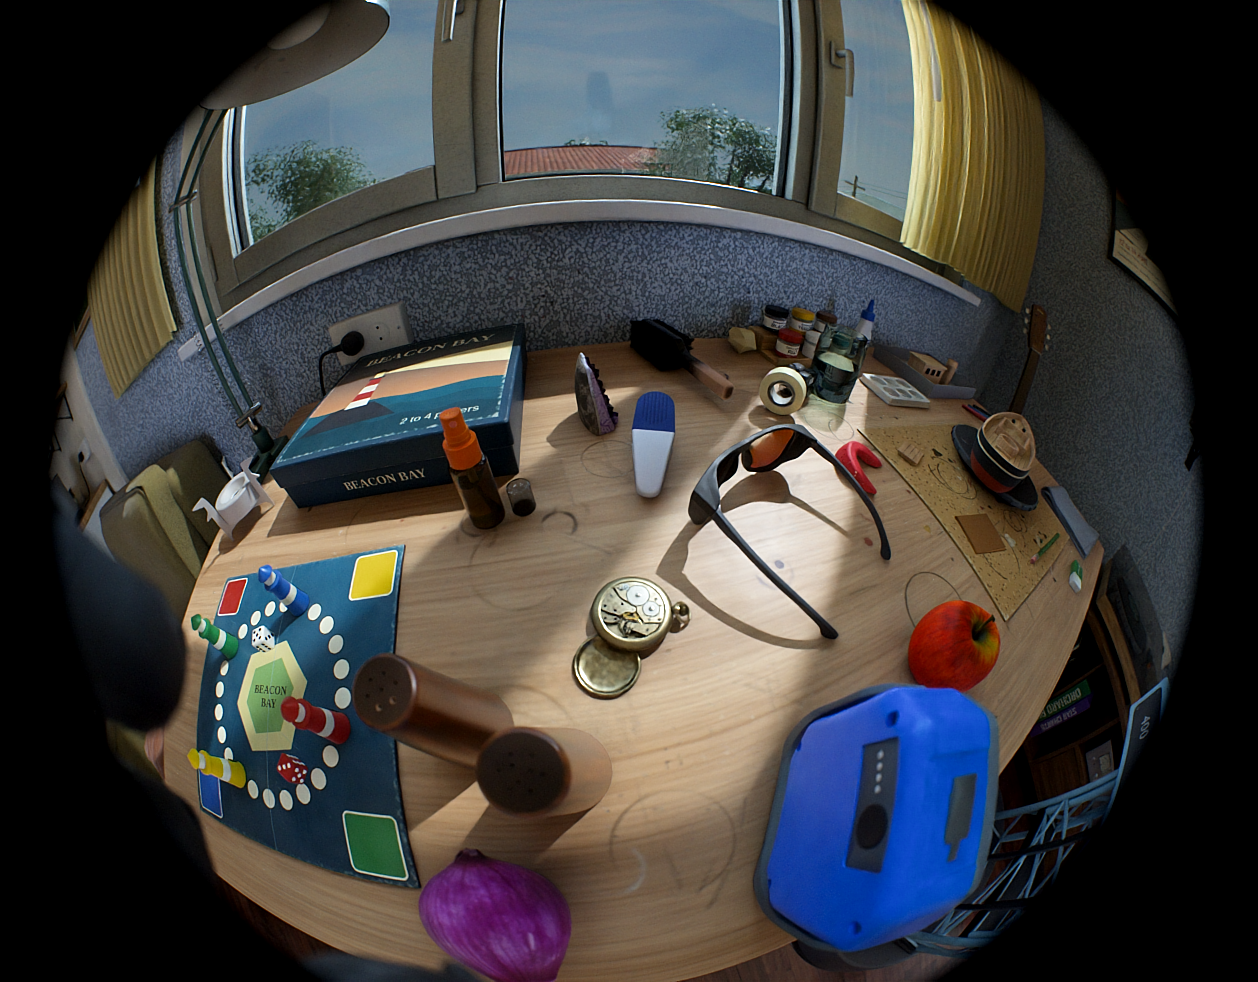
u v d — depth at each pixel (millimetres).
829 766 94
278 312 327
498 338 404
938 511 275
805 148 382
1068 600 170
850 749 87
